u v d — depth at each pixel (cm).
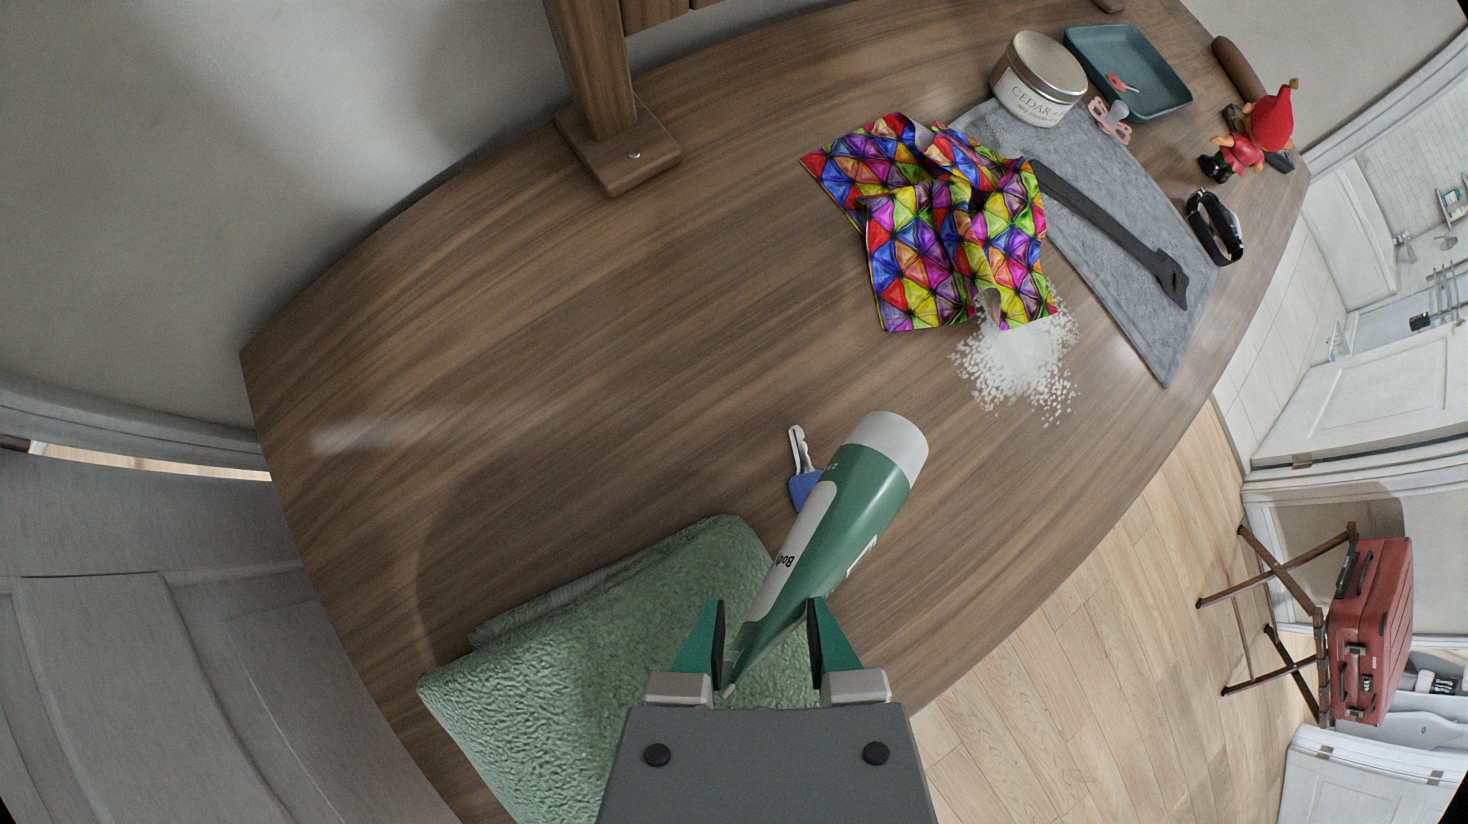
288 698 30.3
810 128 32.2
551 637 21.5
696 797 8.1
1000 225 28.4
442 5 20.1
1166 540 113.0
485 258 29.5
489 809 22.8
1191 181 34.6
